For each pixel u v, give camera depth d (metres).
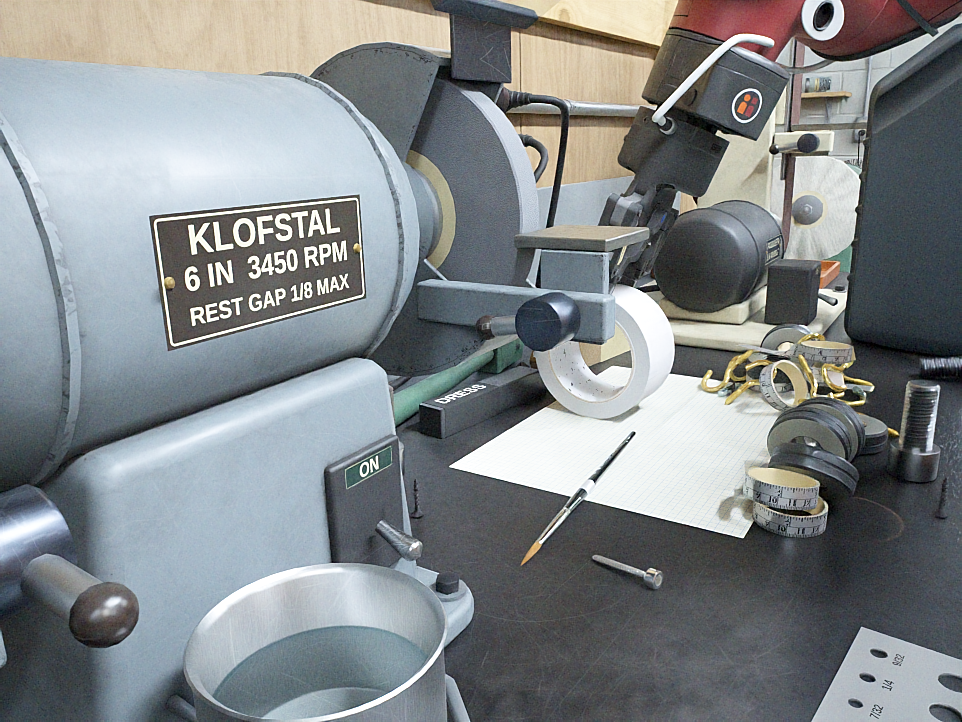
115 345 0.219
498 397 0.664
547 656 0.353
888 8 0.581
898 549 0.435
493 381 0.678
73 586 0.143
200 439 0.255
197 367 0.251
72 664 0.244
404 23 0.740
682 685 0.332
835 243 1.444
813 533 0.451
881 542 0.443
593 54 1.087
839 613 0.378
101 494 0.228
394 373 0.433
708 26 0.542
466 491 0.522
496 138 0.381
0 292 0.194
